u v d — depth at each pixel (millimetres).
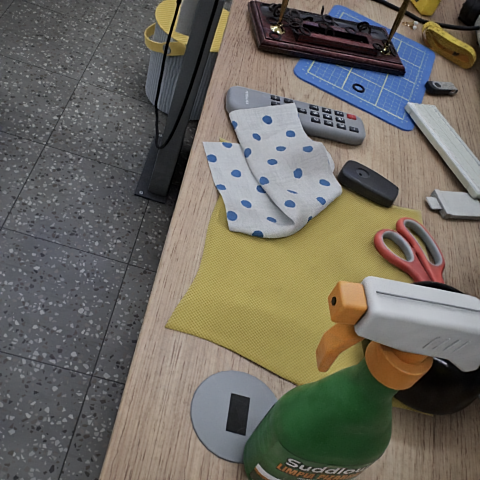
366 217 683
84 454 1176
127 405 469
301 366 536
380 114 817
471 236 718
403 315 303
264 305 566
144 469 443
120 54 1985
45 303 1352
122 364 1315
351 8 991
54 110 1736
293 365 534
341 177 699
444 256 682
